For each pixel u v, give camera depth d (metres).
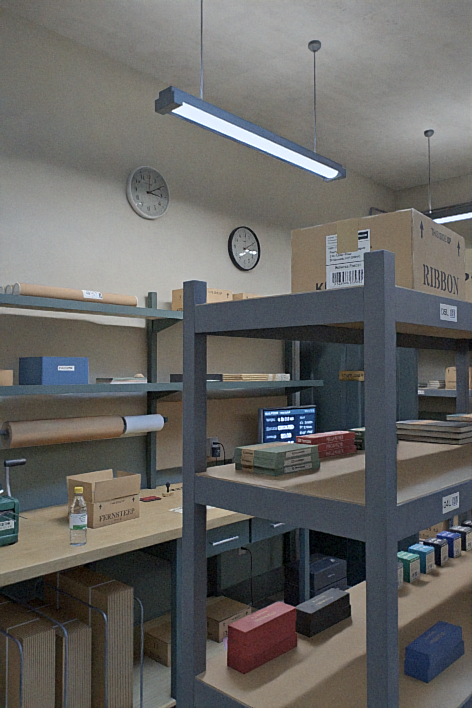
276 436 3.759
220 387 3.300
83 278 3.052
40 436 2.593
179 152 3.561
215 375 3.420
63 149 2.984
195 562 1.156
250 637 1.166
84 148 3.074
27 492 2.801
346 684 1.119
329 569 3.356
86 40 3.039
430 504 0.977
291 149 2.802
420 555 1.740
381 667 0.866
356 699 1.068
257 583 3.967
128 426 2.955
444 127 4.123
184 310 1.190
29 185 2.844
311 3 2.734
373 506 0.881
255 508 1.046
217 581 3.618
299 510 0.978
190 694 1.151
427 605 1.497
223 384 3.319
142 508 2.812
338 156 4.678
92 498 2.655
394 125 4.089
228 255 3.857
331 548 4.148
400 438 1.736
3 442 2.554
